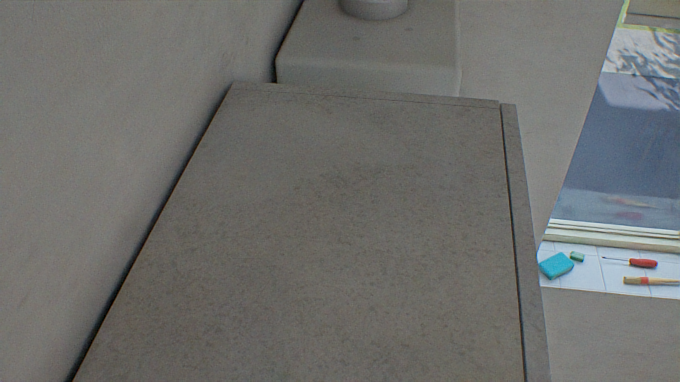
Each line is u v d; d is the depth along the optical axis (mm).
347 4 885
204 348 380
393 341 382
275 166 524
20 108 300
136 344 383
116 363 372
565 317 1871
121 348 381
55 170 338
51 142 332
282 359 373
